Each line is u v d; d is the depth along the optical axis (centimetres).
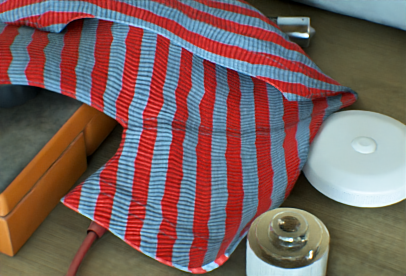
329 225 40.5
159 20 44.9
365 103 46.3
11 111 40.5
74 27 44.2
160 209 40.4
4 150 38.7
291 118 44.8
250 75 47.3
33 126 39.8
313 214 40.9
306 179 42.5
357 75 47.9
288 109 45.5
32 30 43.5
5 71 40.2
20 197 38.2
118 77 42.3
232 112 45.2
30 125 39.8
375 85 47.3
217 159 43.0
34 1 44.1
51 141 39.3
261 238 36.8
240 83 46.6
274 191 40.6
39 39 42.4
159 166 41.6
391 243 39.7
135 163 41.4
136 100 42.5
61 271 38.7
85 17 45.0
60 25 43.1
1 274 38.7
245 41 46.2
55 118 40.1
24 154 38.5
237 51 45.9
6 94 40.3
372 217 40.8
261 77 45.3
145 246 39.2
